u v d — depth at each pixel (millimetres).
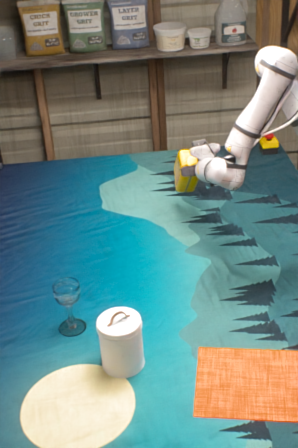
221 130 3592
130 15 2969
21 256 2078
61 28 3213
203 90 3457
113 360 1541
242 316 1748
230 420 1433
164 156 2696
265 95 1572
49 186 2511
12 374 1602
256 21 3201
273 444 1369
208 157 1814
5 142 3505
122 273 1960
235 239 2093
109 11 2980
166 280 1915
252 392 1501
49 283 1936
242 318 1741
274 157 2625
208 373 1563
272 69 1546
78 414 1474
